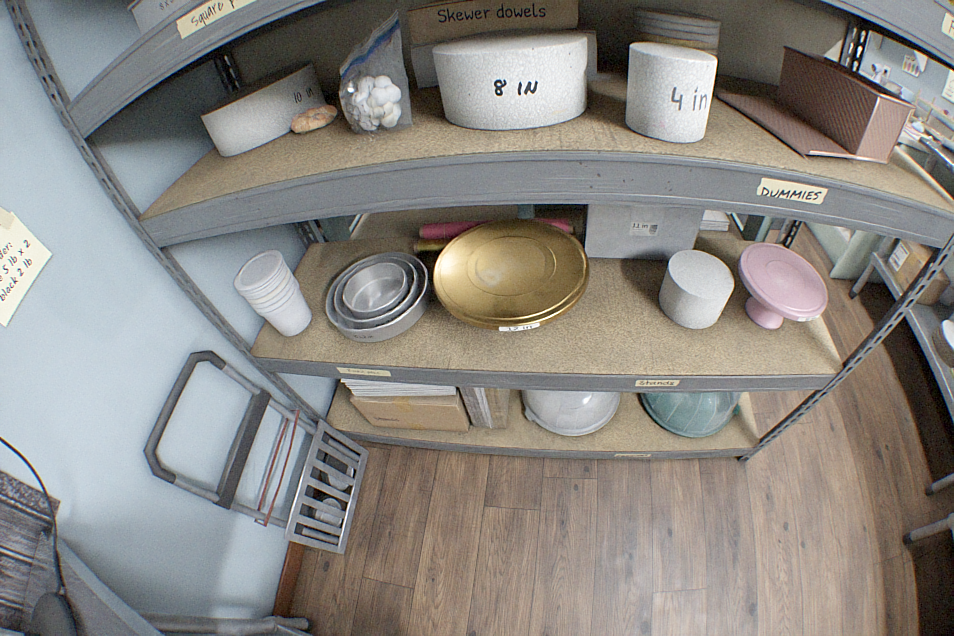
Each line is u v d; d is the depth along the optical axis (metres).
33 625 0.159
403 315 0.798
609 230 0.830
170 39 0.251
